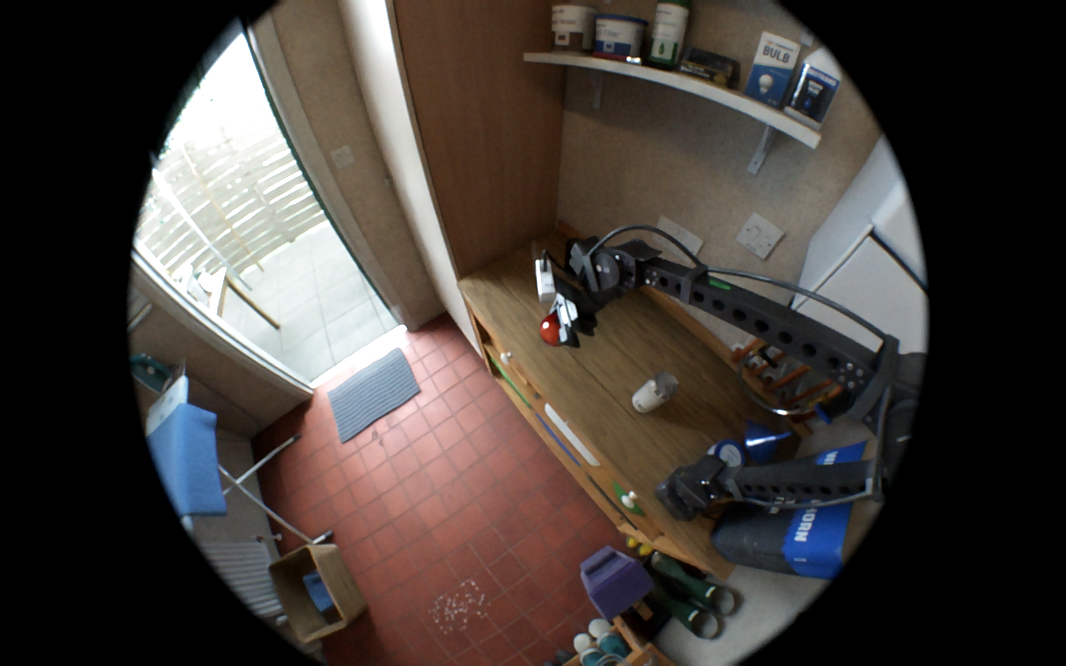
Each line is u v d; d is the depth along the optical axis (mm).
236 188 1696
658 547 680
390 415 1440
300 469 1199
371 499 1155
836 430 439
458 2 336
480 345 1275
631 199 716
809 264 293
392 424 1409
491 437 1382
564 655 703
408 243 1321
